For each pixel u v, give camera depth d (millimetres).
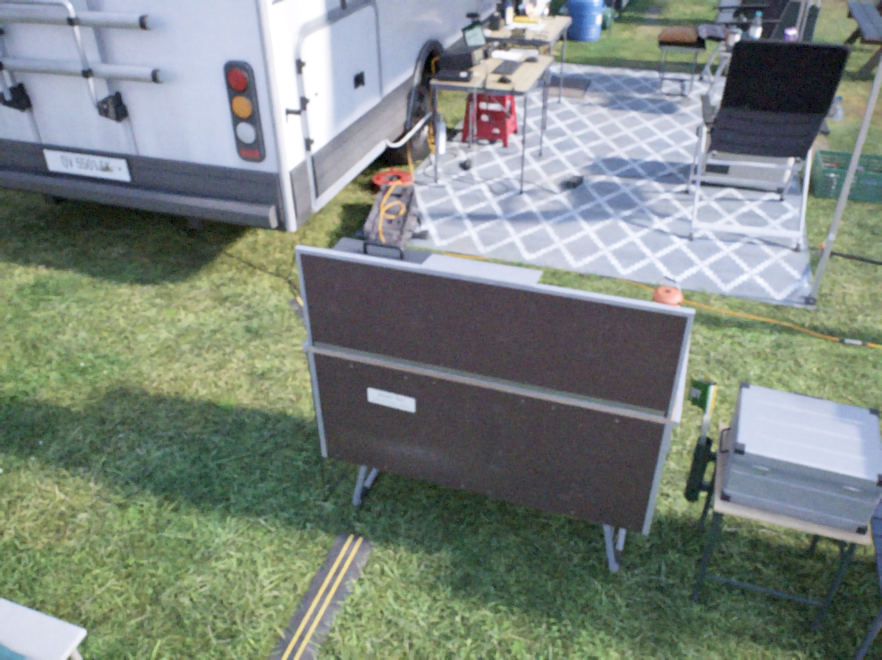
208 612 2328
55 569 2478
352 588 2411
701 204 4711
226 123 3410
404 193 4541
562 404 2055
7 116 3831
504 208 4688
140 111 3533
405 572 2459
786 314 3684
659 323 1821
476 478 2328
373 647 2239
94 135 3707
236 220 3610
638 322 1839
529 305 1917
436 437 2287
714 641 2236
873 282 3924
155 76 3254
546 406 2077
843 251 4201
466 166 5194
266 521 2645
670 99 6432
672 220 4529
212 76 3299
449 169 5210
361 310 2111
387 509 2687
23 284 4019
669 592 2382
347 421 2380
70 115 3688
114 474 2830
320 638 2259
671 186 4934
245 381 3304
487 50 4757
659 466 2060
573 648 2207
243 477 2825
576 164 5258
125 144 3673
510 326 1972
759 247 4241
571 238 4353
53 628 1560
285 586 2422
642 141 5610
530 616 2313
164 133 3557
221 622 2313
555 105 6319
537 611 2315
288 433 3024
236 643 2225
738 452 1998
